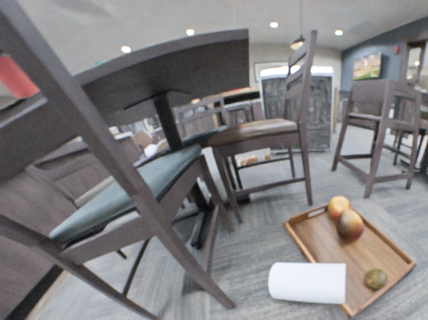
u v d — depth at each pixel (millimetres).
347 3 1089
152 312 421
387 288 486
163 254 644
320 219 810
